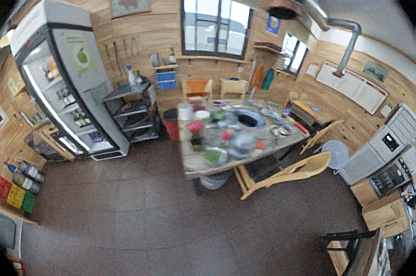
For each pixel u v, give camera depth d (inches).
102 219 22.13
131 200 31.18
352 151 34.66
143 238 22.10
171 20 25.52
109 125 34.41
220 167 17.21
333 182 36.50
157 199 33.62
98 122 27.79
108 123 33.77
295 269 12.32
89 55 17.90
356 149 31.50
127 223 24.42
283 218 28.53
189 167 16.84
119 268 11.53
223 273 16.17
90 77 21.28
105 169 38.38
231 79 51.67
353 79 25.12
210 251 21.88
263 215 30.55
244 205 34.05
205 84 48.18
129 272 11.76
